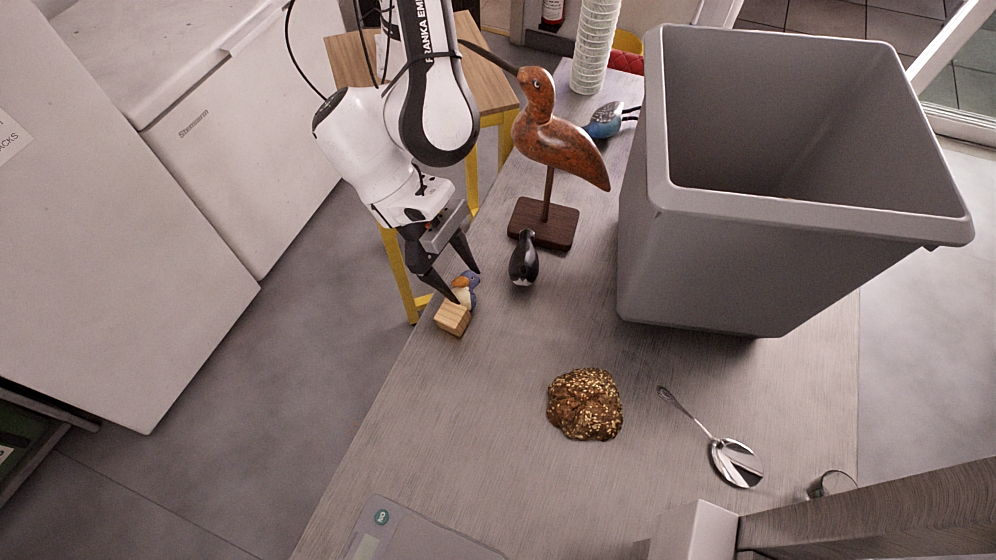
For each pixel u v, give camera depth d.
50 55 0.989
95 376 1.323
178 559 1.430
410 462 0.711
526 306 0.848
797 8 2.953
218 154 1.492
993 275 1.952
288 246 2.021
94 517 1.488
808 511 0.290
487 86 1.141
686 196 0.505
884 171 0.608
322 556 0.649
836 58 0.661
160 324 1.470
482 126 1.136
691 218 0.544
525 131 0.729
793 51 0.662
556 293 0.862
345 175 0.641
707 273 0.637
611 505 0.682
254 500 1.513
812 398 0.763
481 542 0.658
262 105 1.593
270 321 1.839
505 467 0.708
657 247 0.603
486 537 0.661
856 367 0.790
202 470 1.559
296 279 1.937
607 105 1.037
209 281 1.599
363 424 0.740
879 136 0.627
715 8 2.228
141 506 1.504
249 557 1.433
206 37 1.363
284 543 1.452
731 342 0.813
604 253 0.907
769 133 0.770
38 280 1.107
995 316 1.855
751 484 0.687
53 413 1.459
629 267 0.704
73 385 1.271
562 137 0.721
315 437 1.614
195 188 1.454
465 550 0.638
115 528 1.472
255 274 1.845
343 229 2.068
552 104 0.693
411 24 0.532
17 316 1.091
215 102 1.420
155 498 1.516
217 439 1.610
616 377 0.780
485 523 0.670
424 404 0.757
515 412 0.750
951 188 0.509
